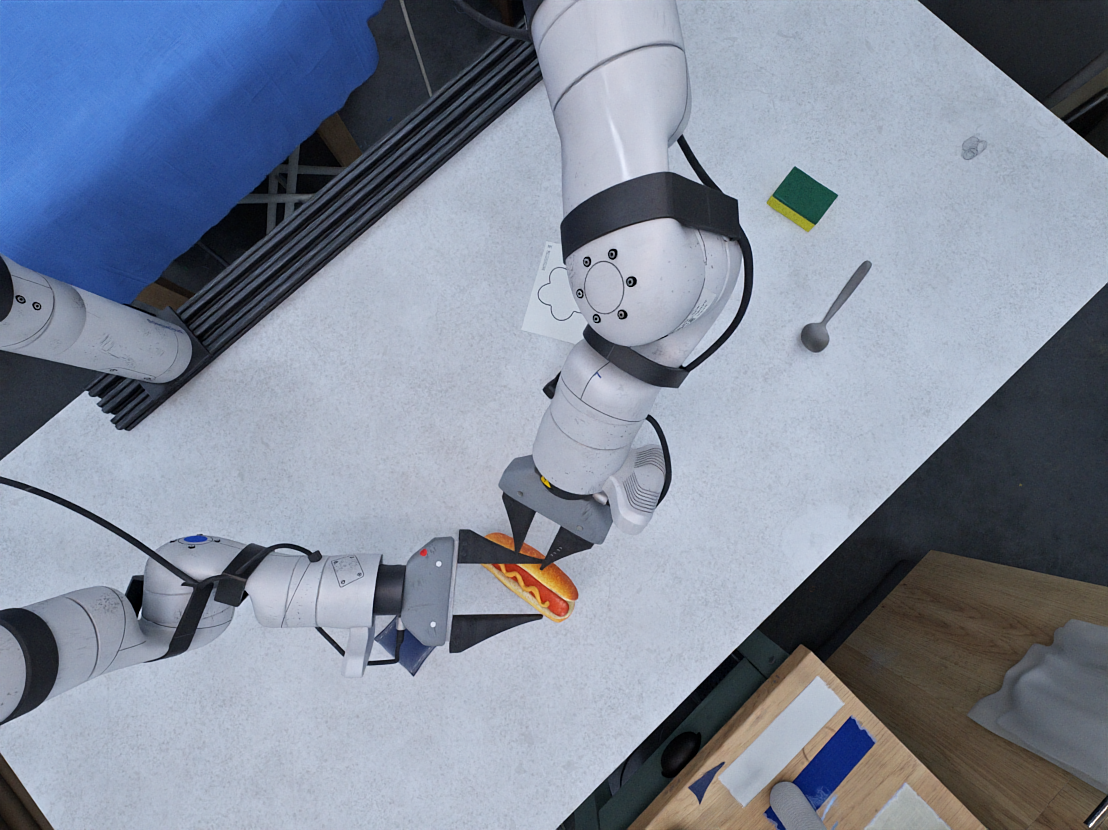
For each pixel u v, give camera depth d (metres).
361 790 0.590
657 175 0.192
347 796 0.590
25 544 0.636
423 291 0.666
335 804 0.589
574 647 0.605
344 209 0.661
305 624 0.425
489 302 0.662
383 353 0.656
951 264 0.654
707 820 0.701
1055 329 0.640
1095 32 0.715
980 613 1.088
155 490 0.641
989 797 0.810
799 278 0.656
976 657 1.015
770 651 0.839
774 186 0.673
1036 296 0.646
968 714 0.890
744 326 0.650
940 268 0.653
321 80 0.824
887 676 1.143
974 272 0.651
